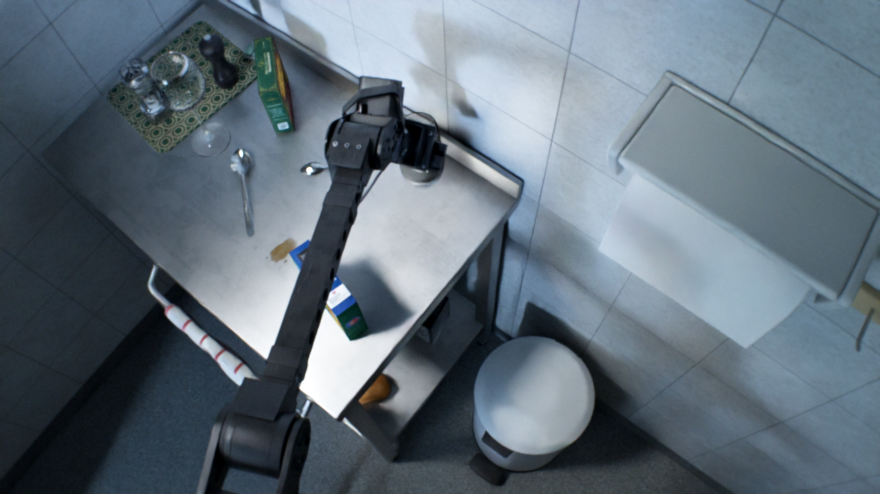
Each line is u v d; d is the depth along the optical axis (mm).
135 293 1853
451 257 1127
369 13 1031
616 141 672
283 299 1109
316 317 732
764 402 1155
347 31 1124
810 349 927
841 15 512
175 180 1218
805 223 625
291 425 623
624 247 789
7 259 1373
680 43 668
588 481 1778
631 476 1776
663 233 712
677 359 1267
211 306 1109
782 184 645
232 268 1137
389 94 878
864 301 744
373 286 1111
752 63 622
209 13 1394
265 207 1184
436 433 1855
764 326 710
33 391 1686
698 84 696
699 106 688
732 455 1460
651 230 722
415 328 1094
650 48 703
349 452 1842
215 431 614
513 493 1776
